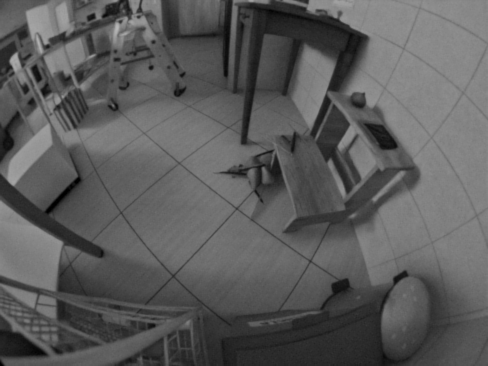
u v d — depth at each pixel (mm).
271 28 550
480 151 190
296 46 1125
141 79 1603
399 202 536
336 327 210
